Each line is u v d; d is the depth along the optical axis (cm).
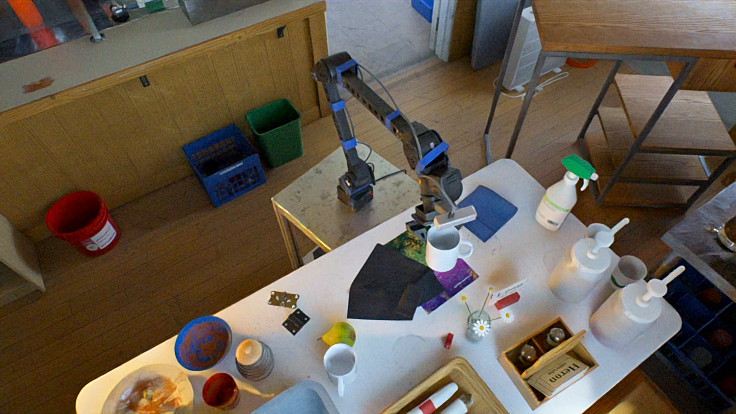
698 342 170.9
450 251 109.7
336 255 143.8
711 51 166.4
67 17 187.8
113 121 211.6
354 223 160.8
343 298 135.4
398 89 300.1
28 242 225.8
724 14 178.8
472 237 147.7
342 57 124.3
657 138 209.8
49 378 193.3
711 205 135.6
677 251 130.4
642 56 169.7
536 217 150.6
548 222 146.8
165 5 192.4
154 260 226.3
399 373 122.9
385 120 111.5
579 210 244.2
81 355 199.0
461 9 286.3
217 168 260.7
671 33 171.3
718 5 182.4
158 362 124.4
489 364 124.3
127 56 172.9
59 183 218.0
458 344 127.5
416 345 127.3
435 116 285.5
